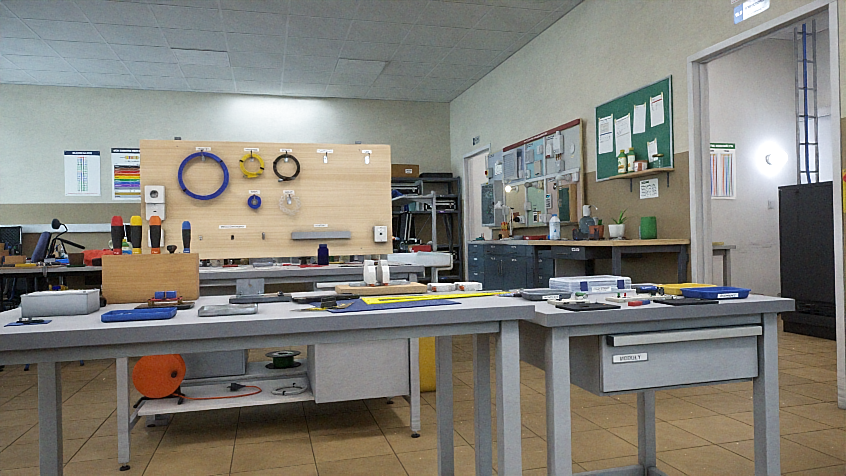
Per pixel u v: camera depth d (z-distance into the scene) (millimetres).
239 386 2847
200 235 2923
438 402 1691
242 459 2443
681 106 4073
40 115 7680
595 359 1333
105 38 5992
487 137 7630
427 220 9048
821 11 3092
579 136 5288
